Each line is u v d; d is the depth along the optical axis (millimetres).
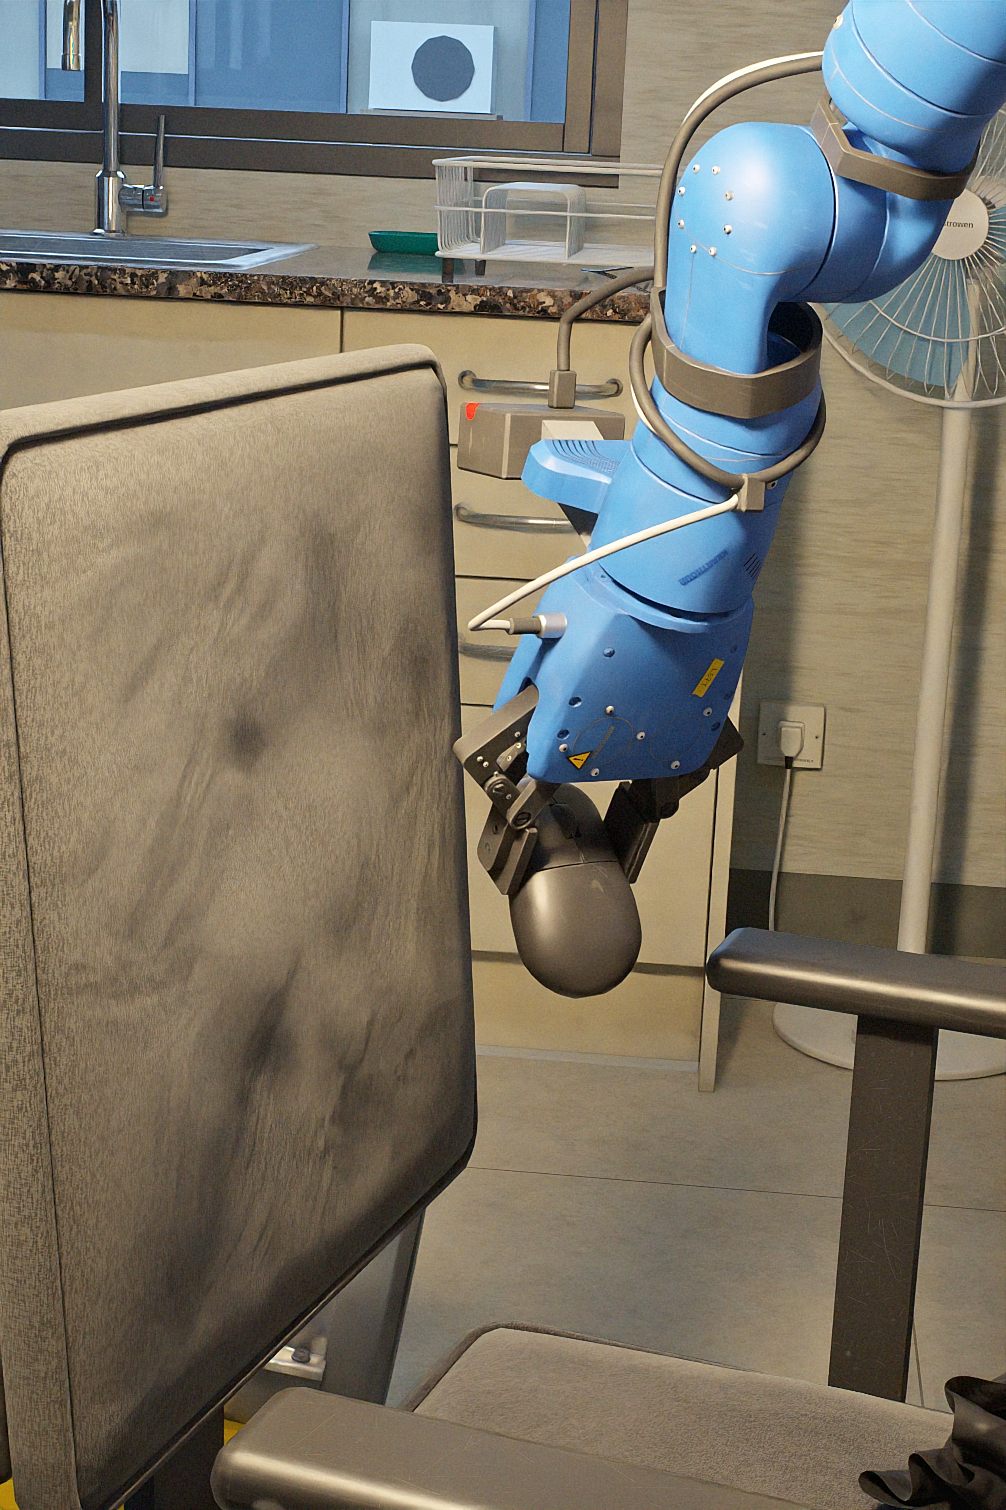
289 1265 1115
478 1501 784
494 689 2840
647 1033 2986
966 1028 1275
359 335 2762
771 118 3225
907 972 1295
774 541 3352
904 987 1283
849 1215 1341
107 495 941
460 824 1278
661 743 1152
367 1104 1183
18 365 2809
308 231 3319
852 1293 1350
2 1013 914
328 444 1112
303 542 1094
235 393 1044
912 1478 1142
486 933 2909
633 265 2798
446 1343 2303
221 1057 1038
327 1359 1818
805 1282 2457
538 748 1127
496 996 2995
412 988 1211
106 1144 950
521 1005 2994
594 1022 2990
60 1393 947
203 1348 1041
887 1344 1349
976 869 3429
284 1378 1831
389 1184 1214
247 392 1054
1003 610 3343
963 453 2961
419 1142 1241
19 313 2795
